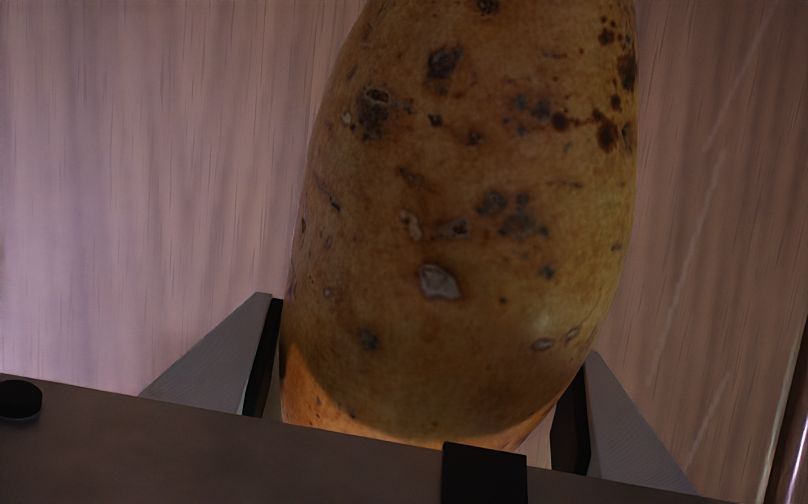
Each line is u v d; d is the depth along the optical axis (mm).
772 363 380
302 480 188
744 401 385
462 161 234
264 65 341
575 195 236
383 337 239
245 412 244
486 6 236
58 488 178
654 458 240
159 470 185
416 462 195
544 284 237
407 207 237
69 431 189
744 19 343
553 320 241
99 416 193
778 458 400
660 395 383
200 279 363
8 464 181
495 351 238
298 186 354
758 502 398
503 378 241
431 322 237
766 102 351
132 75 341
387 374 241
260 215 356
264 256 361
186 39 338
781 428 399
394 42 240
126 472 183
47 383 197
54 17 334
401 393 241
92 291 362
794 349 380
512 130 234
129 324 366
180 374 240
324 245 245
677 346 377
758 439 390
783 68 348
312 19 338
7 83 340
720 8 342
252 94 344
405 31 239
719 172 358
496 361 239
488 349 238
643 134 353
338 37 340
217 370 243
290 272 260
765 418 387
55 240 356
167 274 362
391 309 238
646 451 242
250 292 365
